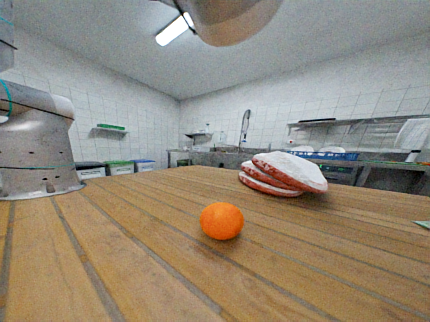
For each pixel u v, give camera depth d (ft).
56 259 0.488
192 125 8.533
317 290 0.420
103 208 0.894
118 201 1.016
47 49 4.156
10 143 0.893
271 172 1.264
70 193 1.132
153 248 0.562
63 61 4.470
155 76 5.999
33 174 0.991
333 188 1.710
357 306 0.381
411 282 0.462
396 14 2.943
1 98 0.809
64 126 1.111
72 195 1.091
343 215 0.954
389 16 2.991
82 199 1.022
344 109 4.394
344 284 0.444
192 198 1.146
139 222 0.749
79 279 0.420
